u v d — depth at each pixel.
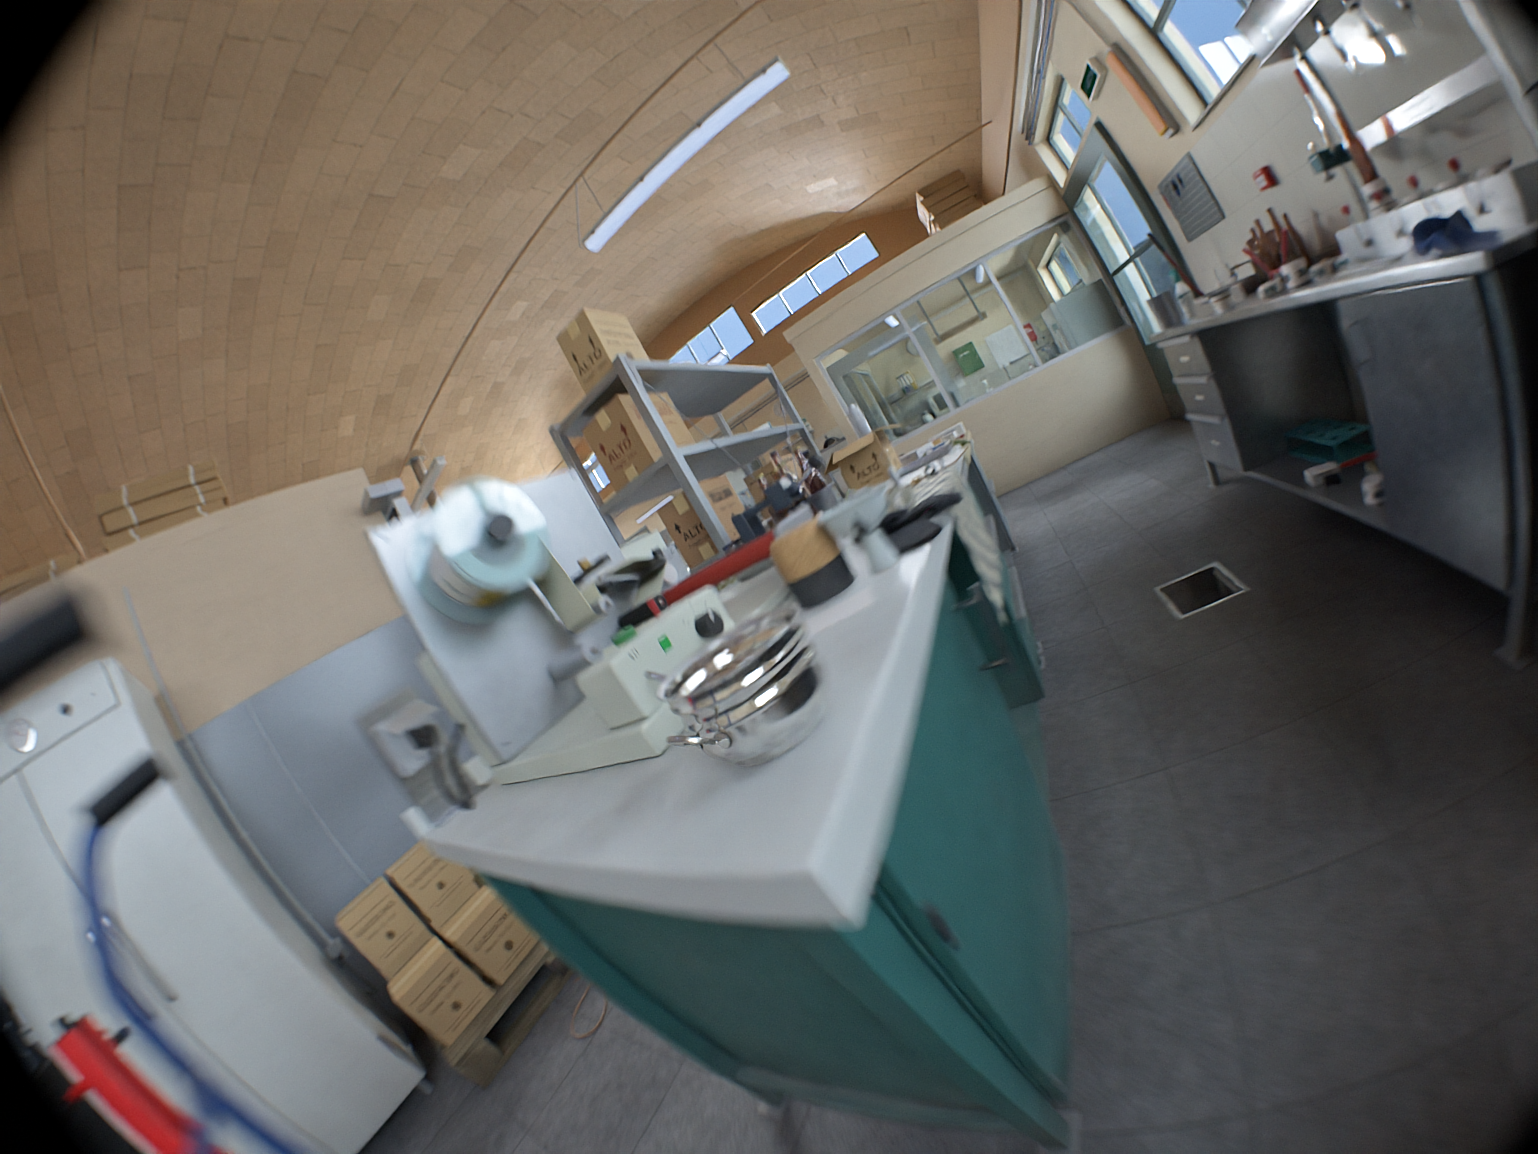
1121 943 0.642
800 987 0.363
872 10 2.038
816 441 8.142
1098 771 1.071
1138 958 0.594
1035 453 4.246
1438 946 0.207
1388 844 0.397
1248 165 1.085
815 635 0.431
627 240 5.003
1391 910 0.316
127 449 1.697
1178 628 1.339
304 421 3.700
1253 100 0.809
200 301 1.625
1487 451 0.337
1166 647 1.304
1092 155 2.194
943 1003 0.266
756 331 7.716
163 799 0.542
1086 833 0.928
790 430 2.234
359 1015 0.773
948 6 1.932
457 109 1.957
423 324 4.117
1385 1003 0.221
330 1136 0.424
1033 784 0.679
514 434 7.811
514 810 0.400
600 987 0.538
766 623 0.321
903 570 0.472
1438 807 0.352
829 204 5.697
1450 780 0.359
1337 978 0.312
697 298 7.759
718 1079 0.738
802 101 3.219
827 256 6.845
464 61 1.589
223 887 0.603
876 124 3.720
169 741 0.751
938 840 0.313
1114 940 0.657
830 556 0.522
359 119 1.514
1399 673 0.601
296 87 0.974
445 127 2.054
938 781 0.352
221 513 1.185
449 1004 0.944
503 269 4.222
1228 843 0.664
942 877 0.296
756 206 5.307
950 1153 0.435
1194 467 2.357
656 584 0.723
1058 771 1.161
